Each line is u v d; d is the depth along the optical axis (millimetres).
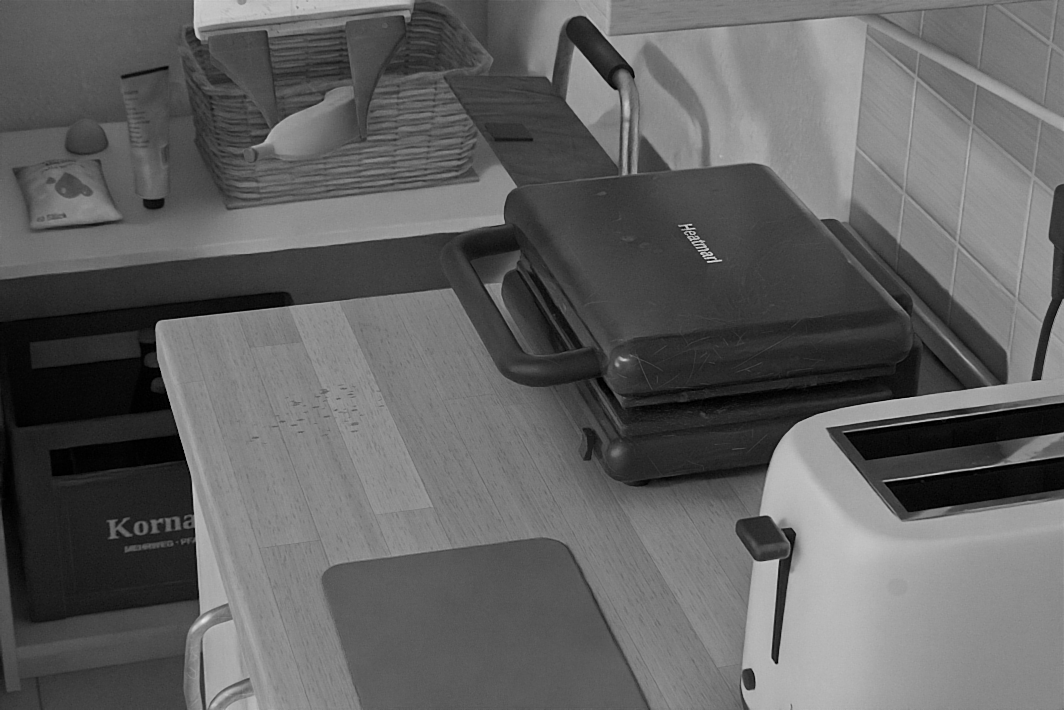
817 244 1665
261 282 3155
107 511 2835
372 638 1415
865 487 1227
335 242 2687
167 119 2690
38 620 2880
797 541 1240
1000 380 1695
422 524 1538
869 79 1864
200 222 2696
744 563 1503
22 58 2910
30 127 2956
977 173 1692
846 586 1198
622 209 1714
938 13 1725
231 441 1632
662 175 1772
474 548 1508
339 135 1453
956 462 1251
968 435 1306
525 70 2910
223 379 1714
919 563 1183
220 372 1723
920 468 1244
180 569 2905
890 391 1605
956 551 1185
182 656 2933
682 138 2340
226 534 1523
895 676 1210
